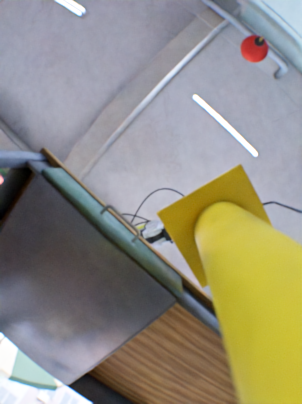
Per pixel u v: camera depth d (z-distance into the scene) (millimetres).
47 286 595
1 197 602
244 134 3000
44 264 584
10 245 586
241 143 2995
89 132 2926
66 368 646
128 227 666
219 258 331
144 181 3237
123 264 561
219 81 2909
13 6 2928
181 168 3161
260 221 391
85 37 2954
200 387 745
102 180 3290
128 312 583
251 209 618
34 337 636
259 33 2705
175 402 770
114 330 598
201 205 630
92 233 555
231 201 620
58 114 3188
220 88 2925
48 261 581
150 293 568
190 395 757
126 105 2826
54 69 3076
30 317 622
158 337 718
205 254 416
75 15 2899
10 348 2681
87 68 3036
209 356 715
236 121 2981
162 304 570
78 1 2852
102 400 711
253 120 2954
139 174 3228
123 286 571
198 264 658
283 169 3021
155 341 722
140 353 737
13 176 582
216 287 297
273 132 2952
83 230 556
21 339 645
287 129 2922
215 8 2417
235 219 417
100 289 579
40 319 619
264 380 125
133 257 562
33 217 564
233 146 3043
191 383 744
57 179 561
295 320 141
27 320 626
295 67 2746
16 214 568
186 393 756
